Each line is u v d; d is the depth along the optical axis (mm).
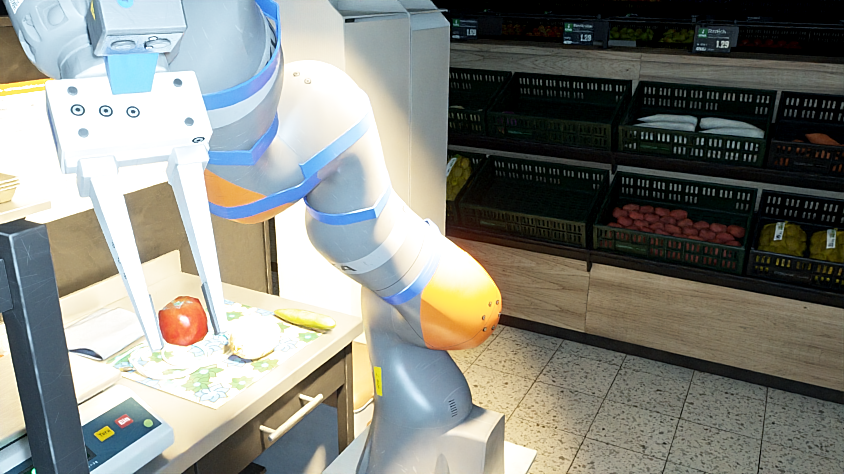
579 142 3334
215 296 426
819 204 2962
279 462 1995
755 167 3007
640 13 6658
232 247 2108
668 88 3378
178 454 1166
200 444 1203
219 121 653
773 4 6149
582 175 3474
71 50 425
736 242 2973
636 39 6659
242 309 1671
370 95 2091
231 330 1571
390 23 2123
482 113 3457
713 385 3084
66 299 1585
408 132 2340
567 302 3331
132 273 408
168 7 369
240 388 1350
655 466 2564
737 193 3096
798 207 3013
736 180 3157
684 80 3400
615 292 3207
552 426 2786
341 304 2204
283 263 2265
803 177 2934
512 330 3544
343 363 1648
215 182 751
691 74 3378
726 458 2612
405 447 1180
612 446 2670
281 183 803
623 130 3189
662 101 3435
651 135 3258
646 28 6814
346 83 831
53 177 1539
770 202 3055
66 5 411
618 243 3068
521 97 3771
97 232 1675
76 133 411
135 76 414
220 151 703
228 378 1383
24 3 418
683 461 2592
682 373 3175
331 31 1931
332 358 1600
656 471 2537
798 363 2931
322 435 1875
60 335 560
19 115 1447
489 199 3557
